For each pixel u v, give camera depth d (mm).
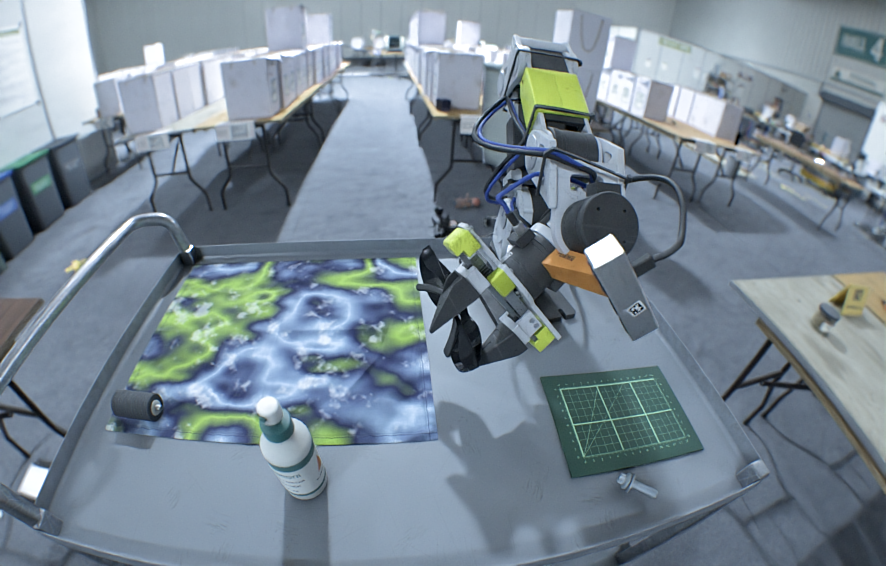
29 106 2198
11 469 840
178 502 269
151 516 251
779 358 1618
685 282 2194
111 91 2928
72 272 1916
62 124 2716
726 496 269
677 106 3841
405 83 8829
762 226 3186
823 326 679
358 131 4612
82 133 3066
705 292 2113
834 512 864
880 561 620
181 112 2426
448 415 383
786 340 683
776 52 11249
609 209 276
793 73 10657
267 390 389
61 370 1289
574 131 382
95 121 2988
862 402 500
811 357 624
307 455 259
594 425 371
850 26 7266
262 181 3159
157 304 486
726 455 329
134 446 304
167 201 2814
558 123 363
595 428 368
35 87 2219
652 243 2599
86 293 1761
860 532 754
